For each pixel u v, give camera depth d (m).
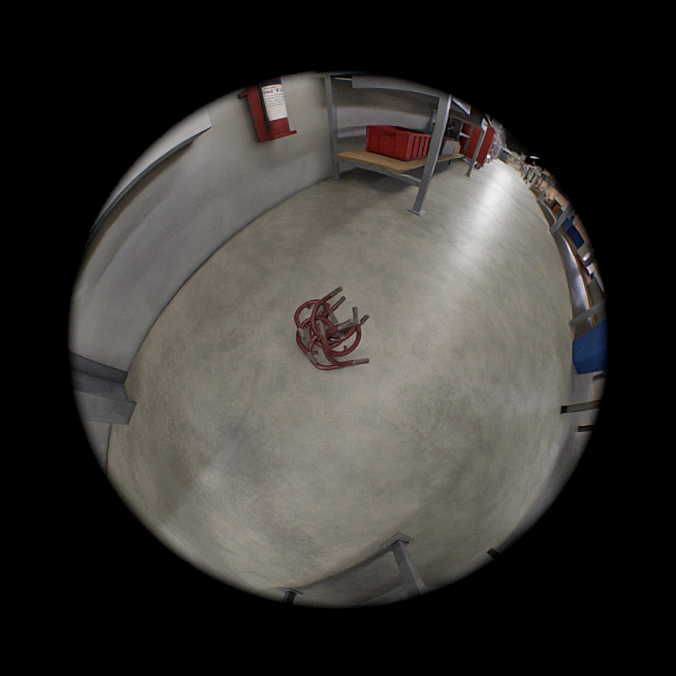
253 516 0.399
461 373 0.542
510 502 0.318
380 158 0.708
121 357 0.511
